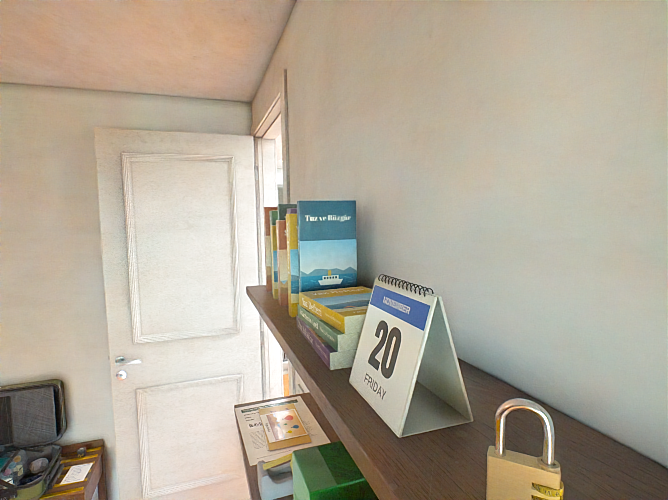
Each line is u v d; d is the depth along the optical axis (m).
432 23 0.581
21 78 1.960
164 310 2.238
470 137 0.512
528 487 0.232
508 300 0.461
